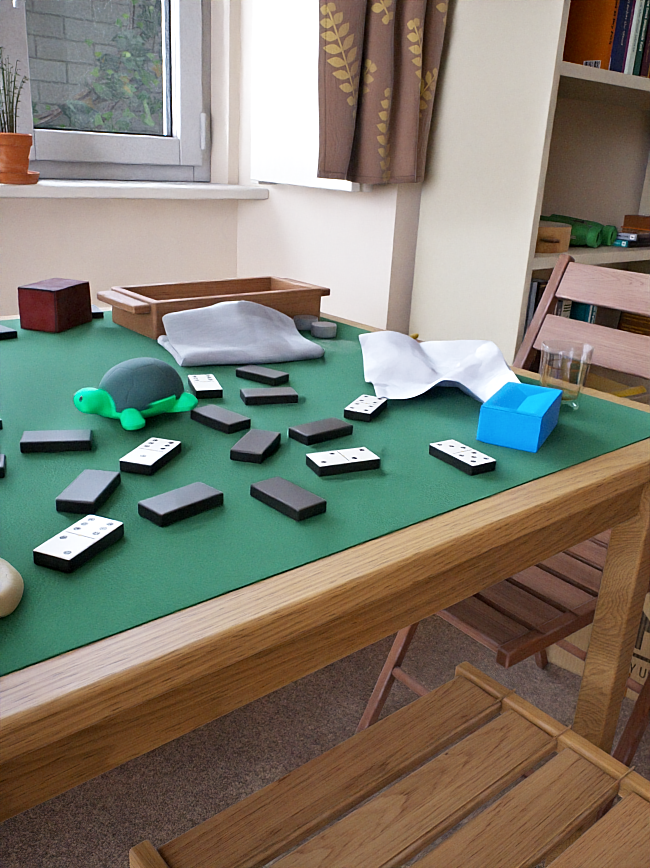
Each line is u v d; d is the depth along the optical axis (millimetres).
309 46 1485
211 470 557
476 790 614
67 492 489
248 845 553
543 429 635
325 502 498
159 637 368
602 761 646
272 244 1852
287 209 1785
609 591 776
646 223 1825
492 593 894
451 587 563
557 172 1830
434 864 548
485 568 586
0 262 1605
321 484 544
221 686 439
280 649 462
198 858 541
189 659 363
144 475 542
